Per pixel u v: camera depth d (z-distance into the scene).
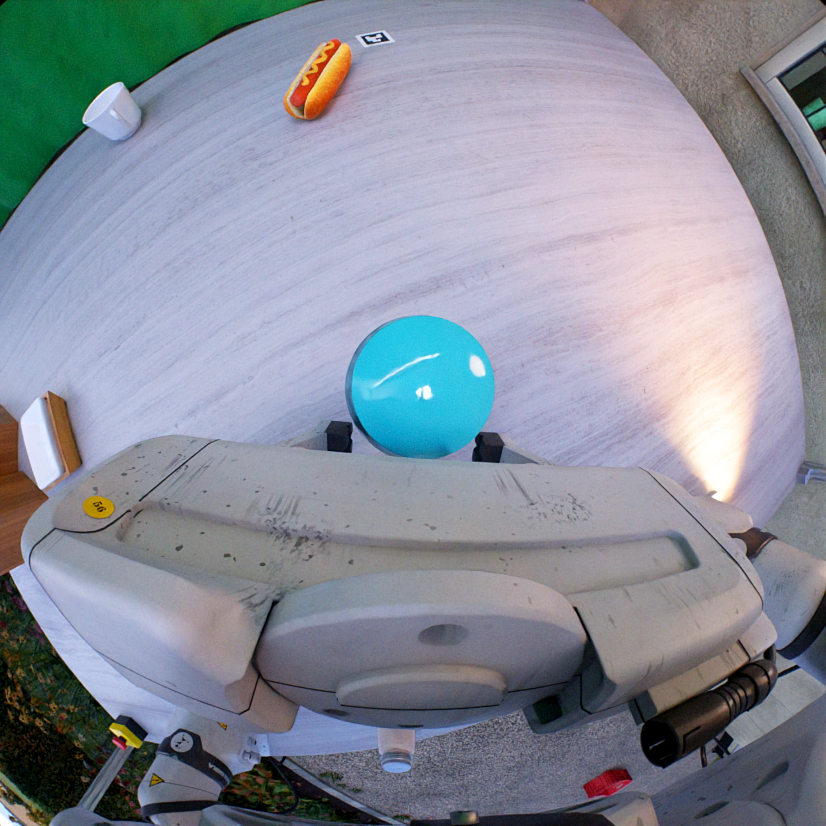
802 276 0.336
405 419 0.107
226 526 0.060
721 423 0.319
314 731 0.336
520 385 0.298
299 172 0.264
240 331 0.279
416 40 0.243
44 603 0.293
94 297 0.259
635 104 0.265
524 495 0.079
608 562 0.058
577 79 0.259
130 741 0.280
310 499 0.070
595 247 0.288
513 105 0.264
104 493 0.052
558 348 0.297
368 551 0.060
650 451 0.314
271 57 0.234
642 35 0.283
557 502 0.076
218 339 0.278
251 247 0.271
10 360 0.250
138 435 0.282
